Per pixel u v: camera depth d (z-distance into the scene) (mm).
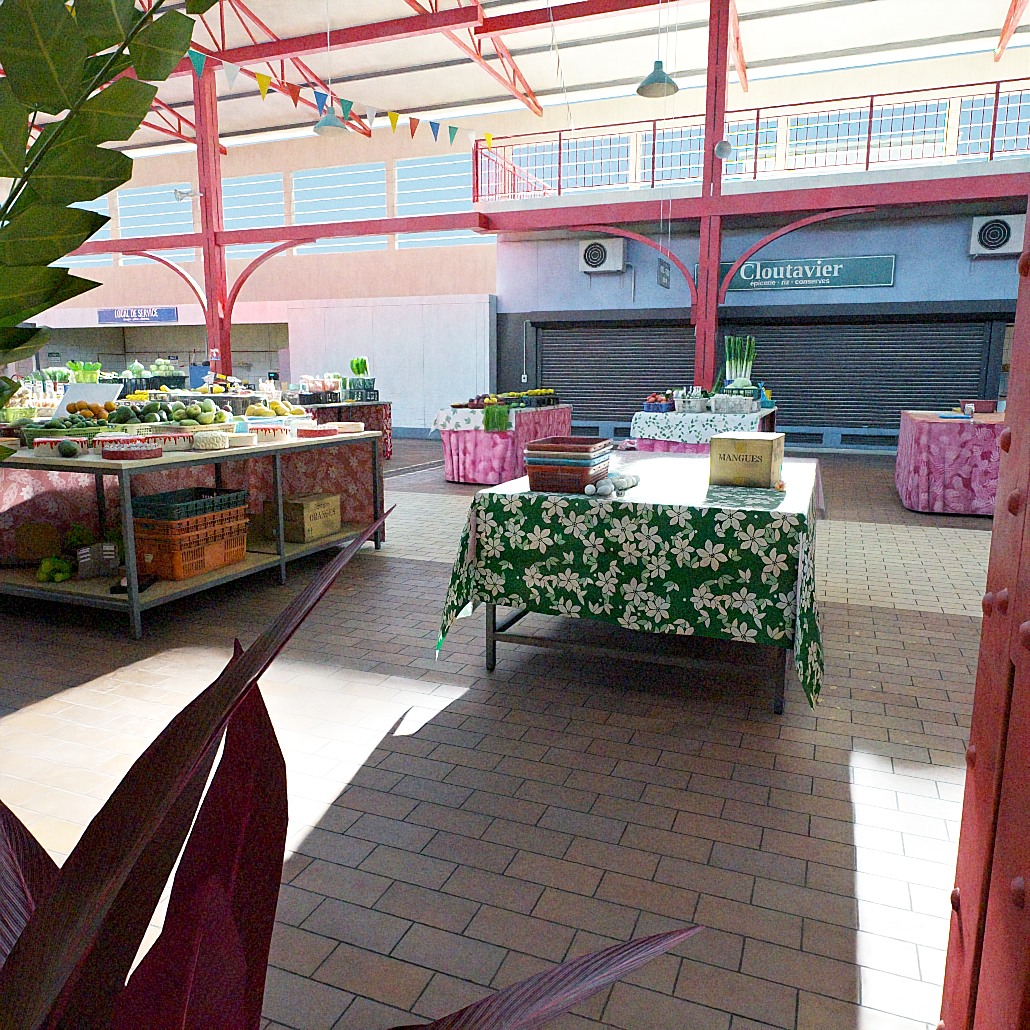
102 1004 350
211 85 15373
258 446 4590
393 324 15830
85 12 357
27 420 4607
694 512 3042
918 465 7510
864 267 12878
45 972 286
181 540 4208
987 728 746
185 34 428
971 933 751
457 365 15455
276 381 20897
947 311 12398
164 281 23688
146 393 11254
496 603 3384
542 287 14951
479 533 3388
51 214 444
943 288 12542
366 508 5984
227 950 267
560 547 3258
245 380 13113
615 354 14733
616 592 3190
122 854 289
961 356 12671
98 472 3809
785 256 13316
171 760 298
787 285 13346
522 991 385
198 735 295
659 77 9432
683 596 3085
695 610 3071
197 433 4354
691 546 3054
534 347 15195
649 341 14453
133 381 13427
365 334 16100
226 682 302
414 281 20666
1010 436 737
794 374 13631
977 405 8693
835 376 13398
